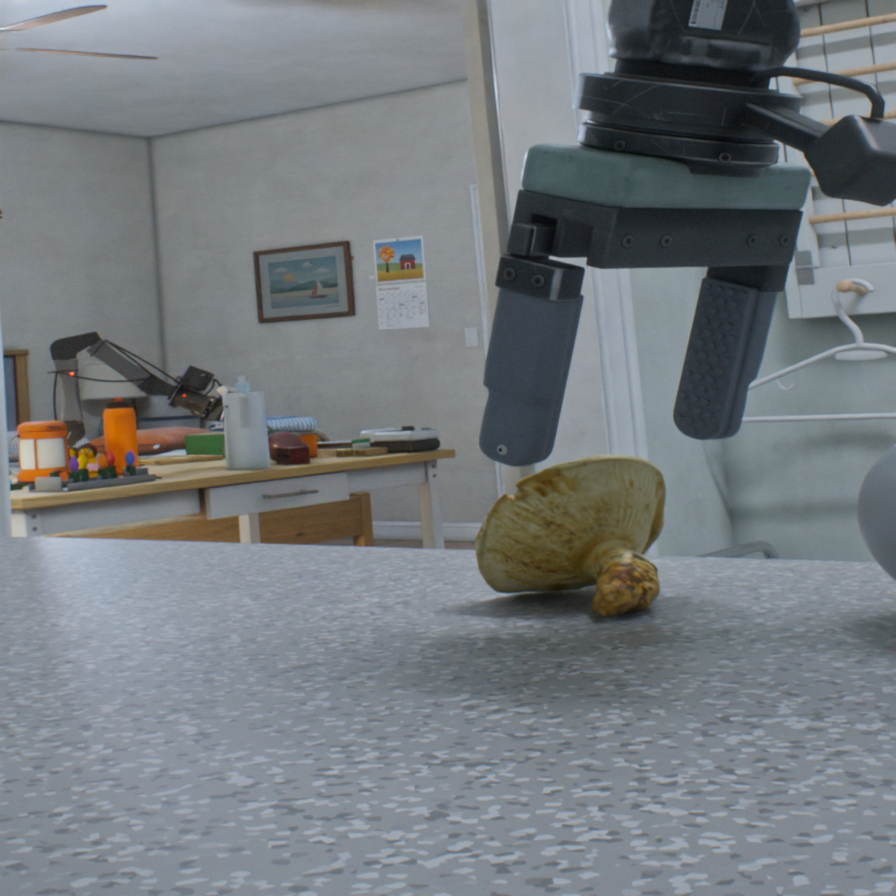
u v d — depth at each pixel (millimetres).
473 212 7434
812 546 2254
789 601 431
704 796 243
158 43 6379
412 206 7670
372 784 260
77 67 6770
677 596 450
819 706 301
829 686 318
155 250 8692
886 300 2154
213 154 8479
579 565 444
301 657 382
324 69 7087
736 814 232
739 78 404
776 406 2296
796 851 213
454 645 388
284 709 323
